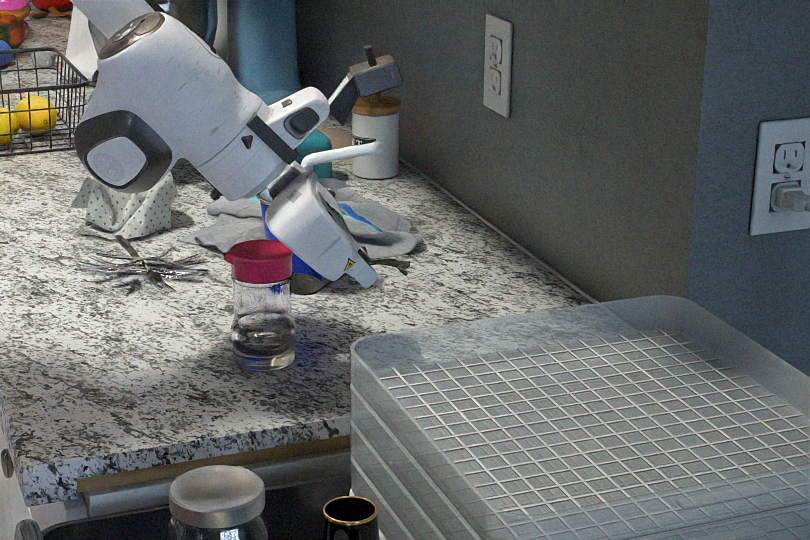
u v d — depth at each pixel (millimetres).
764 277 1517
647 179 1533
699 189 1453
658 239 1527
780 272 1522
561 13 1668
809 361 1575
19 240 1841
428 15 2031
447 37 1979
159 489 1350
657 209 1522
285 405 1416
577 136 1666
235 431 1364
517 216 1839
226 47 2599
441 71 2012
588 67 1624
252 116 1365
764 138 1454
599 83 1605
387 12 2176
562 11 1665
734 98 1433
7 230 1875
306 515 1370
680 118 1460
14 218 1919
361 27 2288
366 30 2268
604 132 1607
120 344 1546
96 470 1321
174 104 1343
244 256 1454
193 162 1387
